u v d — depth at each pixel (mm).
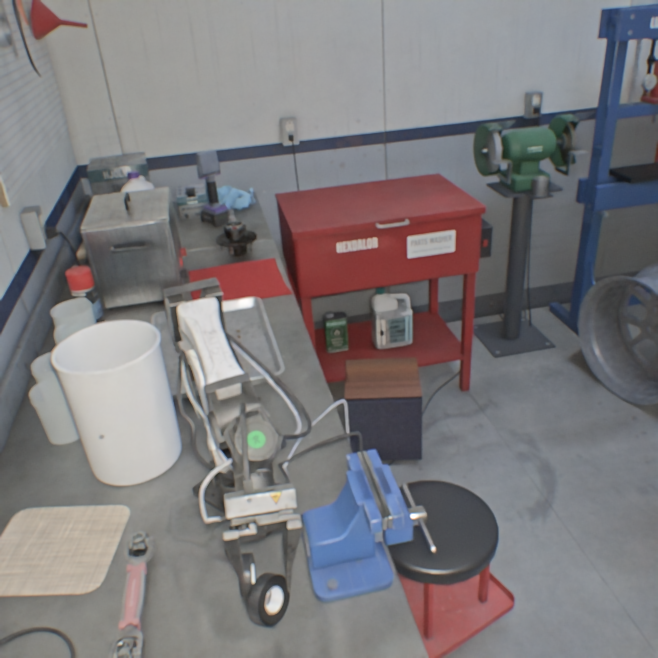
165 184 2910
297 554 1080
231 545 837
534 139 2840
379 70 2871
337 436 1337
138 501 1216
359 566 1033
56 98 2466
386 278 2610
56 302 1993
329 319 2936
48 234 1917
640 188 3004
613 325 3043
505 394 2965
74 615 1002
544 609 1969
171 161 2868
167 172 2887
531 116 3078
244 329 1786
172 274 1932
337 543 1013
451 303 3542
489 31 2892
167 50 2654
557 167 2961
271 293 1984
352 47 2801
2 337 1561
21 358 1590
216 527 1146
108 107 2709
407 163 3105
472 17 2848
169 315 1068
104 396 1145
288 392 1139
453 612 1878
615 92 2793
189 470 1285
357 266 2556
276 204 3064
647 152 3354
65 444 1387
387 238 2525
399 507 970
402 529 1032
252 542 1110
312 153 2985
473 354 3287
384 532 1040
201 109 2791
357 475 1038
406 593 1946
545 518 2290
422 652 911
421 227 2534
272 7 2661
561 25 2947
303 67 2797
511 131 2870
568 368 3120
